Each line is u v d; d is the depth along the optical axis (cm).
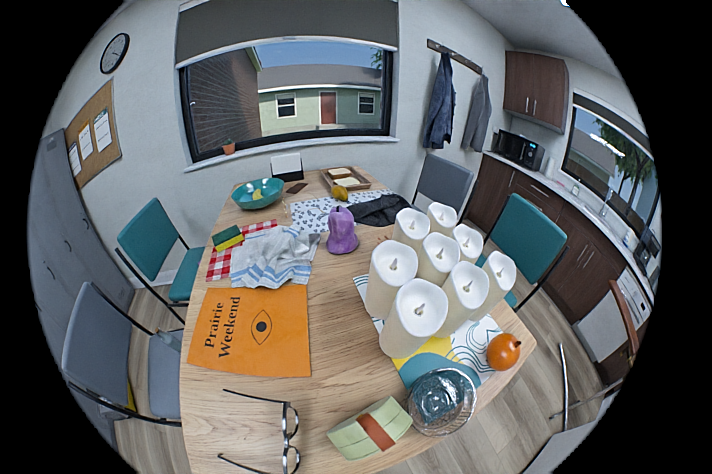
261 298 37.3
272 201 68.3
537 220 52.0
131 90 31.2
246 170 97.6
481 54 80.4
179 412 21.8
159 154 66.6
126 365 18.6
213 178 91.7
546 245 46.8
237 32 46.5
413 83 93.6
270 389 22.1
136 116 44.0
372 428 10.9
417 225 40.0
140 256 48.1
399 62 82.4
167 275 111.2
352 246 49.6
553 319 75.3
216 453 8.4
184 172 81.1
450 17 57.1
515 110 105.6
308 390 22.9
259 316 33.6
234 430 13.9
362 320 34.5
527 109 91.3
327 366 26.8
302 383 23.8
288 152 100.7
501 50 75.3
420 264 32.0
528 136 118.8
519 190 119.0
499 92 108.4
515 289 111.5
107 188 51.1
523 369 56.9
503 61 84.2
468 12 50.2
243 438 13.1
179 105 60.3
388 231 58.6
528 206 56.9
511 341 19.5
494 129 135.0
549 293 93.7
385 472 30.2
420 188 122.0
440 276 29.5
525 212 58.8
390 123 116.1
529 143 98.8
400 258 31.4
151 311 87.5
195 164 83.1
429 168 111.3
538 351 61.4
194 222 101.2
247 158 93.7
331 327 33.3
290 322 33.2
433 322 21.4
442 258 31.3
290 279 42.9
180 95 58.2
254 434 14.4
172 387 28.5
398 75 88.9
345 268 46.1
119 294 71.3
